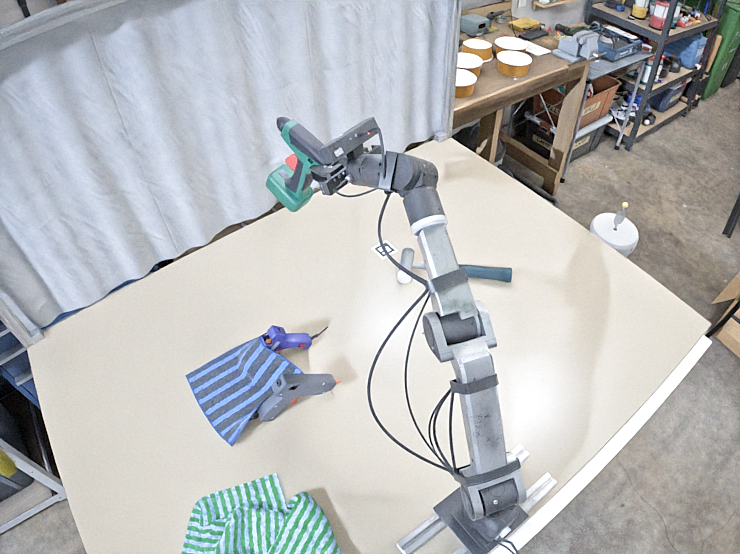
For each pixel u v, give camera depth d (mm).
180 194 1220
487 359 687
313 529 830
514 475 726
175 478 922
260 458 954
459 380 703
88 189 1047
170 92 1042
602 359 1084
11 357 1326
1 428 1521
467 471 726
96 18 838
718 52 3343
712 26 2857
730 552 1465
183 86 1058
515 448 924
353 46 1261
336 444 973
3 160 872
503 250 1323
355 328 1164
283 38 1133
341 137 789
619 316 1163
